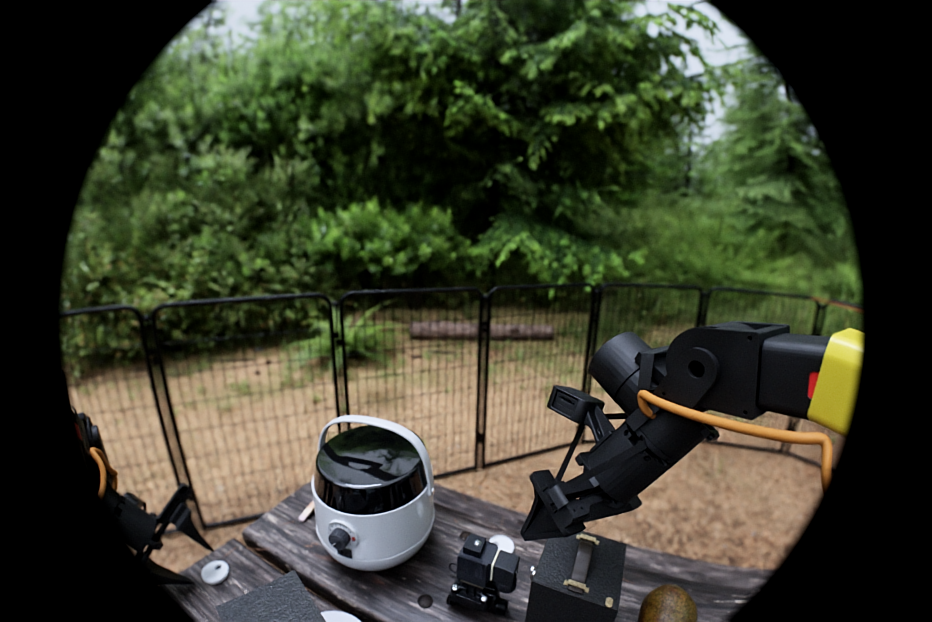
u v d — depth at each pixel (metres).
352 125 4.596
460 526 0.567
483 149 4.924
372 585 0.452
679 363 0.254
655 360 0.297
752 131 6.354
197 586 0.407
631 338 0.332
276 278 3.844
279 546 0.503
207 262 3.508
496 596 0.409
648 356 0.292
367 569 0.443
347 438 0.522
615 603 0.320
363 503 0.419
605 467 0.290
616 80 3.633
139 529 0.351
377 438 0.521
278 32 4.327
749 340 0.212
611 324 4.239
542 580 0.352
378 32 3.375
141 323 1.105
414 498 0.452
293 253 4.015
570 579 0.350
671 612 0.338
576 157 4.723
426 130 4.851
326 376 3.074
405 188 5.341
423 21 3.773
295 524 0.551
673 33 3.303
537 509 0.326
